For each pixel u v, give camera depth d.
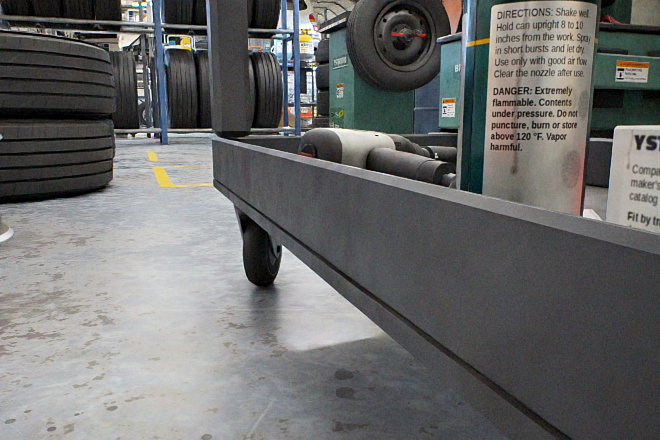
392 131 3.978
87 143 1.607
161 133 4.939
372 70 3.508
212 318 0.619
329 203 0.288
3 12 4.227
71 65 1.525
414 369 0.492
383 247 0.227
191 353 0.527
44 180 1.502
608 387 0.120
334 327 0.592
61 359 0.515
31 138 1.458
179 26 4.617
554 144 0.260
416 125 5.073
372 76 3.531
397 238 0.214
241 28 0.665
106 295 0.701
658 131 0.186
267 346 0.543
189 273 0.800
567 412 0.132
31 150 1.459
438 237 0.184
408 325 0.211
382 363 0.505
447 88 2.671
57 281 0.762
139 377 0.479
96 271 0.812
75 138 1.574
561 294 0.132
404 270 0.210
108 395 0.448
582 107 0.263
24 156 1.449
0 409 0.427
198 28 4.672
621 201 0.201
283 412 0.421
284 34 5.302
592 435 0.125
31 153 1.468
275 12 4.765
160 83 4.620
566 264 0.129
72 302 0.675
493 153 0.269
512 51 0.256
